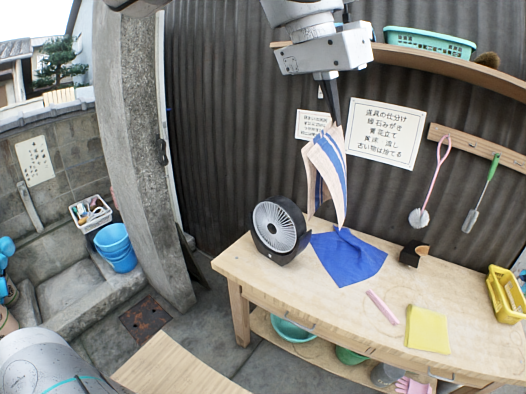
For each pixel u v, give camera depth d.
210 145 1.188
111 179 0.950
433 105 0.537
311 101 0.776
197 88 1.059
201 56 0.967
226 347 1.041
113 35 0.493
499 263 0.544
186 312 1.228
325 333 0.587
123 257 1.214
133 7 0.131
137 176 0.737
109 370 0.765
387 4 0.460
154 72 0.642
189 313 1.225
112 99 0.635
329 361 0.831
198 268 1.235
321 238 0.827
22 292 0.862
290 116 0.851
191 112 1.164
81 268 1.363
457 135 0.506
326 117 0.762
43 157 1.068
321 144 0.300
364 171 0.784
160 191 0.856
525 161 0.371
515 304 0.385
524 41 0.233
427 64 0.417
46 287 1.085
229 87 0.960
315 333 0.618
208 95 1.046
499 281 0.516
